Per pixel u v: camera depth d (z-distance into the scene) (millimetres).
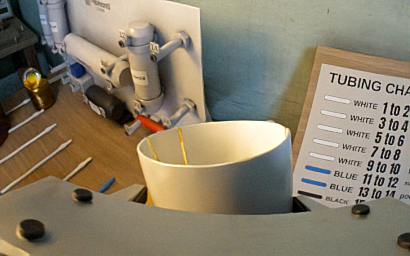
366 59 390
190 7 366
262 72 523
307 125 378
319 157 356
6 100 413
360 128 356
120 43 340
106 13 451
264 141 147
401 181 307
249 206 80
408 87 357
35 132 371
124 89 505
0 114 312
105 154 400
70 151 370
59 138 389
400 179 309
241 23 509
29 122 389
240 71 542
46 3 457
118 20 441
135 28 355
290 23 473
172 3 376
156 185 81
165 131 136
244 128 158
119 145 437
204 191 77
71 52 445
